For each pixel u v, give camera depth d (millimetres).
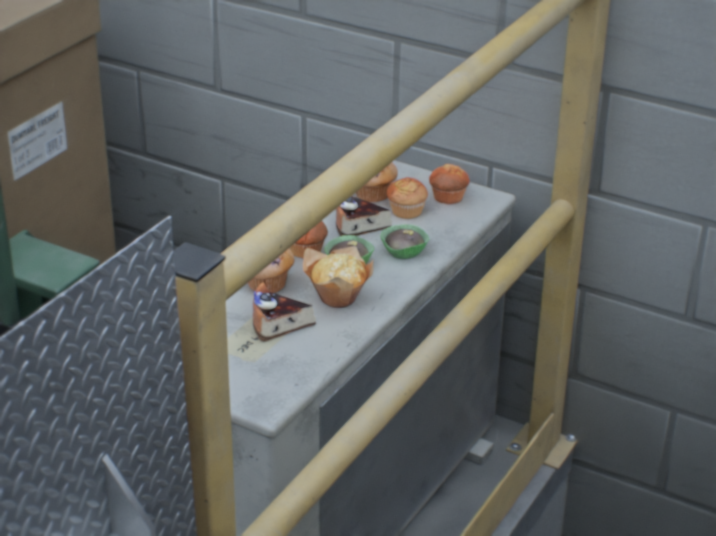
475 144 2568
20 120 2586
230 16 2716
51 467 1288
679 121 2341
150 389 1400
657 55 2305
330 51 2635
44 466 1278
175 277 1417
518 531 2597
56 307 1231
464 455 2682
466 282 2424
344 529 2272
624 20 2306
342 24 2595
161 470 1459
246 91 2783
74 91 2699
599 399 2696
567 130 2379
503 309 2639
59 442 1288
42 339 1226
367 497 2317
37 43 2555
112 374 1334
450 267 2343
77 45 2668
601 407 2703
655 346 2574
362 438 1909
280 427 1968
